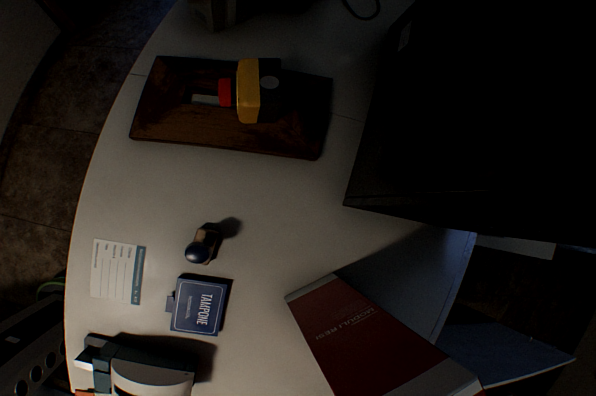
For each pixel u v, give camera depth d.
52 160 1.160
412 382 0.147
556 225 0.135
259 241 0.377
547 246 0.835
